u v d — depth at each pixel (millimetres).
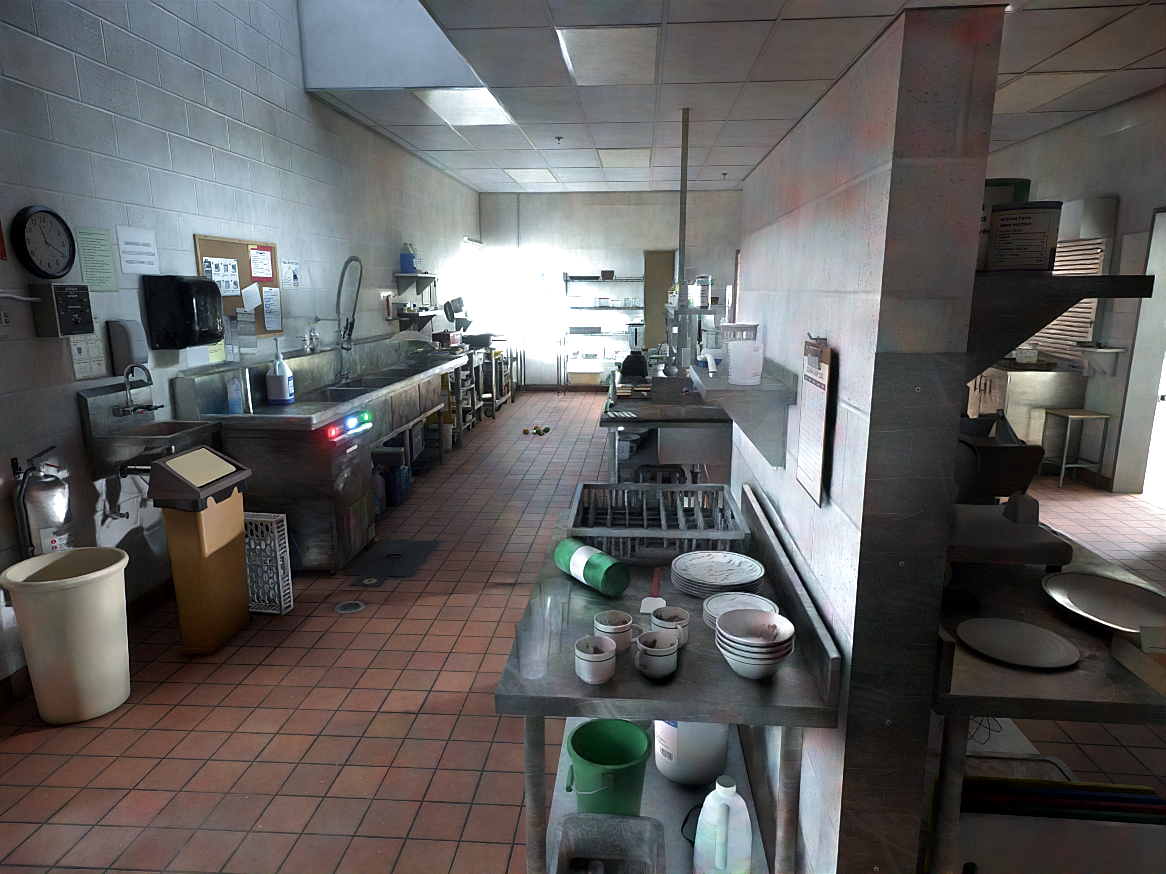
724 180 9959
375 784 2463
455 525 5122
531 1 3756
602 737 2097
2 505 2932
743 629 1516
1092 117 6307
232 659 3291
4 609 2950
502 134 6990
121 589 2891
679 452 4139
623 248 11220
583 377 11240
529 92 5484
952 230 1164
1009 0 3790
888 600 1293
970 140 1136
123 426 3527
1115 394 5925
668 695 1388
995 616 1631
